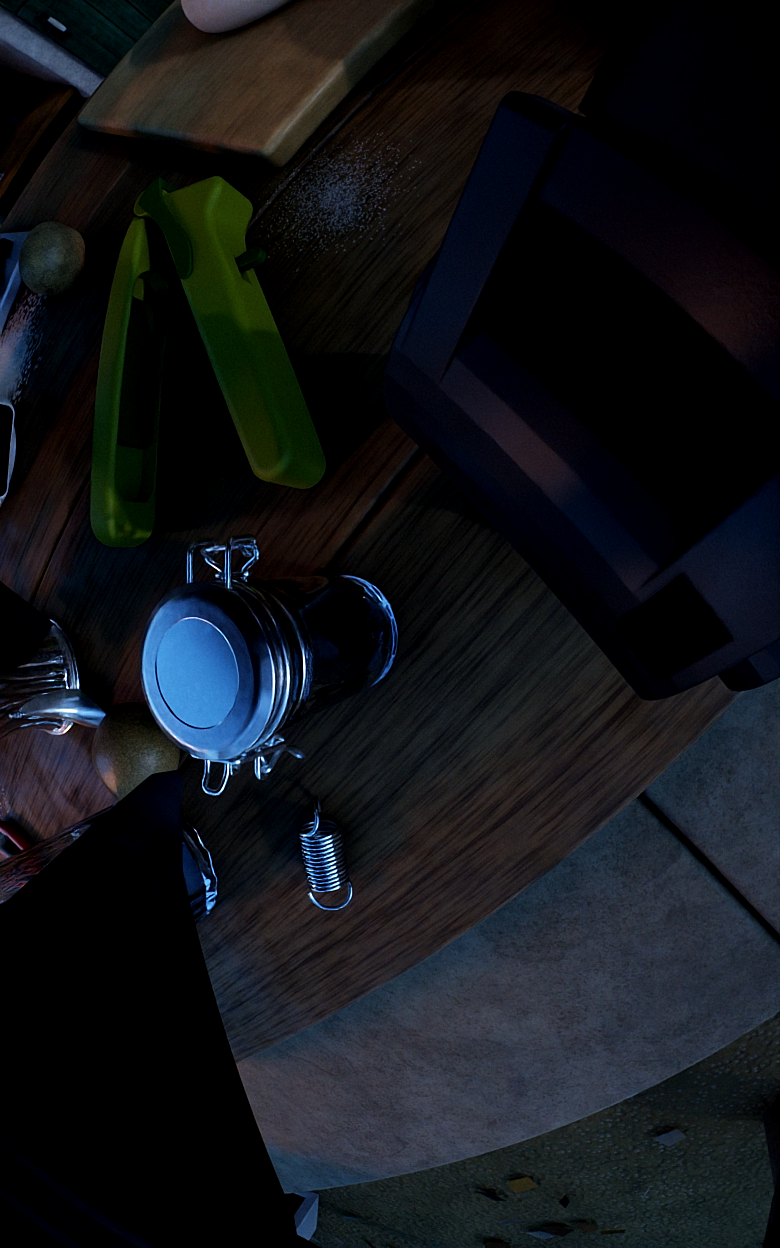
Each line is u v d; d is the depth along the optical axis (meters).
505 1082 0.401
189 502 0.256
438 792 0.226
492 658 0.213
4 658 0.084
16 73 0.851
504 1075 0.401
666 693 0.071
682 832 0.340
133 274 0.222
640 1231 0.961
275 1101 0.512
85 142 0.279
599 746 0.201
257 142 0.203
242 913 0.272
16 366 0.307
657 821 0.346
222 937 0.281
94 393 0.278
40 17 0.569
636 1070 0.356
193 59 0.214
